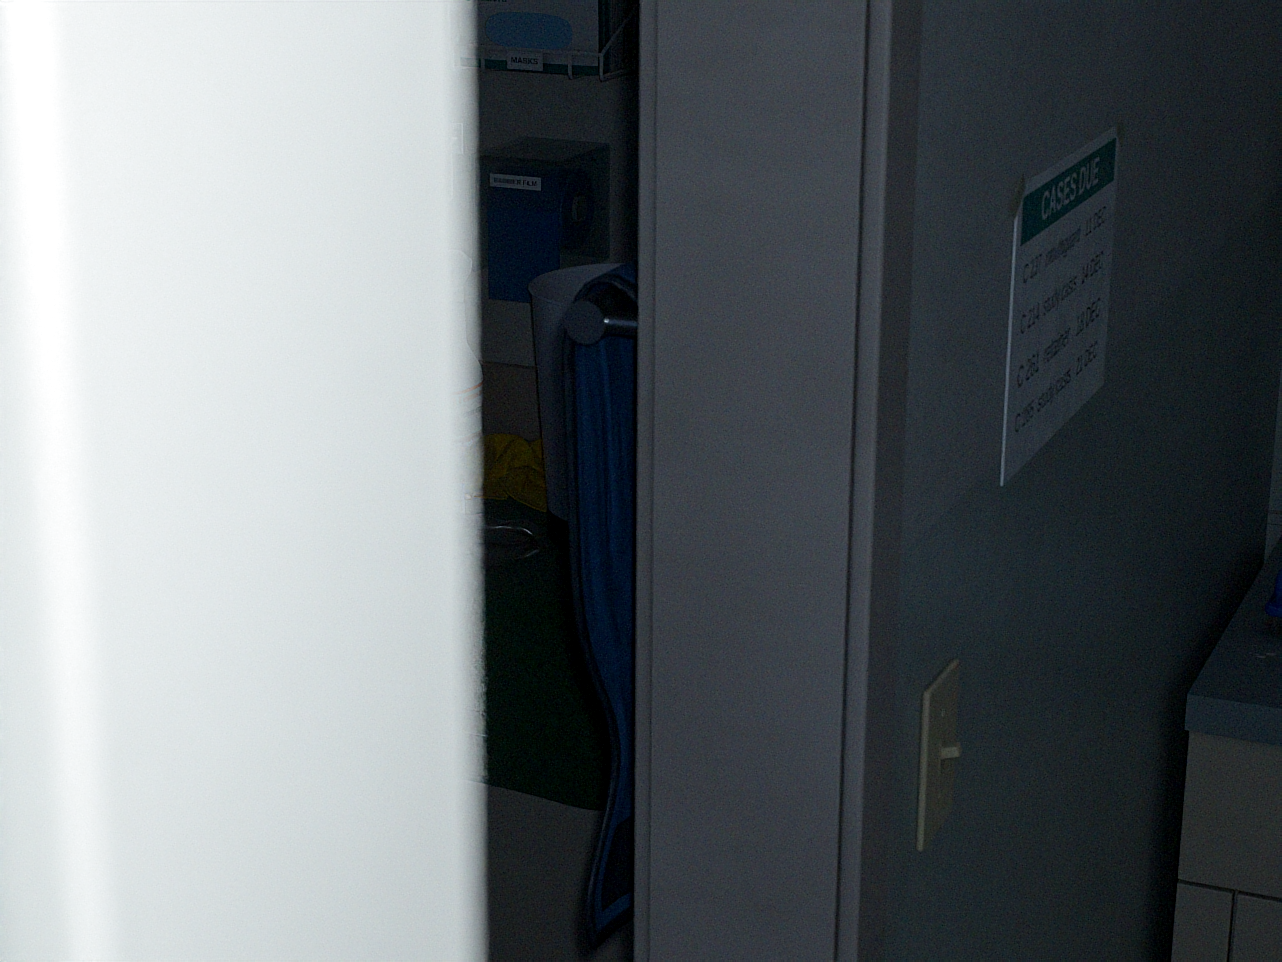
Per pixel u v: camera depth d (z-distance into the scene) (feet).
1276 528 9.641
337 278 0.589
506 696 9.012
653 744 4.934
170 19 0.513
